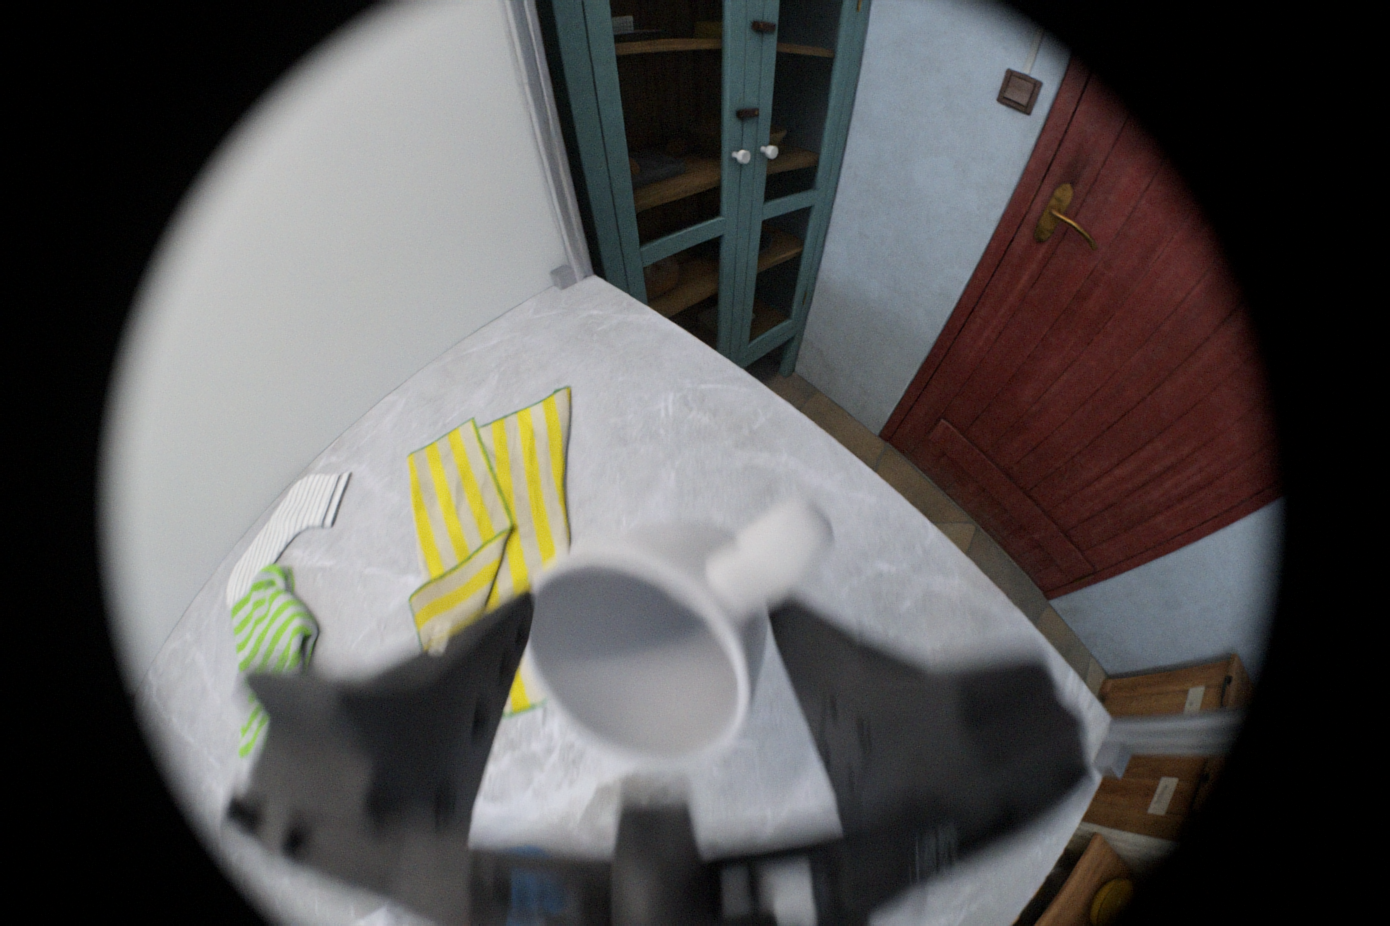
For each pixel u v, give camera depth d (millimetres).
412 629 303
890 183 740
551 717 273
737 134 559
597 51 311
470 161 303
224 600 307
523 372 437
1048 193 460
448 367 454
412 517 355
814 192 819
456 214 342
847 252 1008
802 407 1520
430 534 340
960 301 827
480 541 339
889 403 1297
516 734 266
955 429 1106
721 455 374
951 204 661
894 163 689
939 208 693
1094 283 500
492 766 253
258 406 293
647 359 436
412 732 55
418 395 434
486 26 183
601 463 374
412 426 411
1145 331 452
